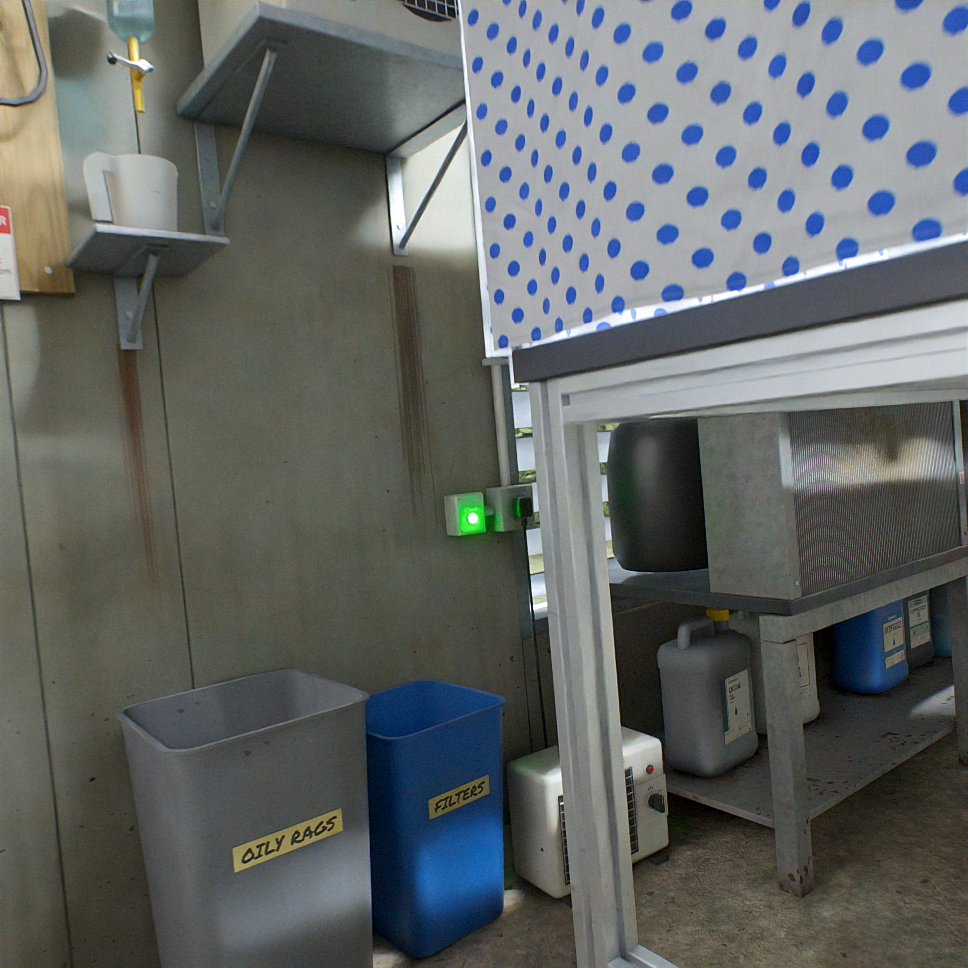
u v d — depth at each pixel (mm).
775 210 548
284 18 1004
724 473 1317
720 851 1425
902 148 472
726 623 1611
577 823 814
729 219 576
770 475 1251
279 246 1334
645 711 1849
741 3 554
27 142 1098
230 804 964
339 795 1053
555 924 1249
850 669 1919
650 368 680
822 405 1038
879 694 1900
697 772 1517
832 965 1099
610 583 1543
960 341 495
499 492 1547
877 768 1498
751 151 559
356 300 1419
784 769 1262
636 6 599
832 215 506
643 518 1515
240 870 973
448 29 1169
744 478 1288
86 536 1147
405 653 1463
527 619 1660
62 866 1121
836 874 1320
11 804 1084
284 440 1332
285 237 1341
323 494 1372
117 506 1173
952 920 1174
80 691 1138
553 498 804
